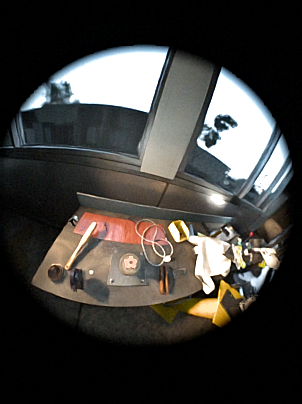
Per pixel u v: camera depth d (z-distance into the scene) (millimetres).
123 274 272
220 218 744
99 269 266
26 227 684
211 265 324
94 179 568
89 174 541
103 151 503
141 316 445
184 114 338
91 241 358
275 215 1750
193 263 377
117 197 679
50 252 227
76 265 242
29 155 350
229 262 287
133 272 236
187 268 349
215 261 323
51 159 423
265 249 155
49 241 757
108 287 219
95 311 390
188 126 379
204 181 627
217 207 848
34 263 455
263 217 1601
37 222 848
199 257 346
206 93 248
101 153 468
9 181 419
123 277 261
